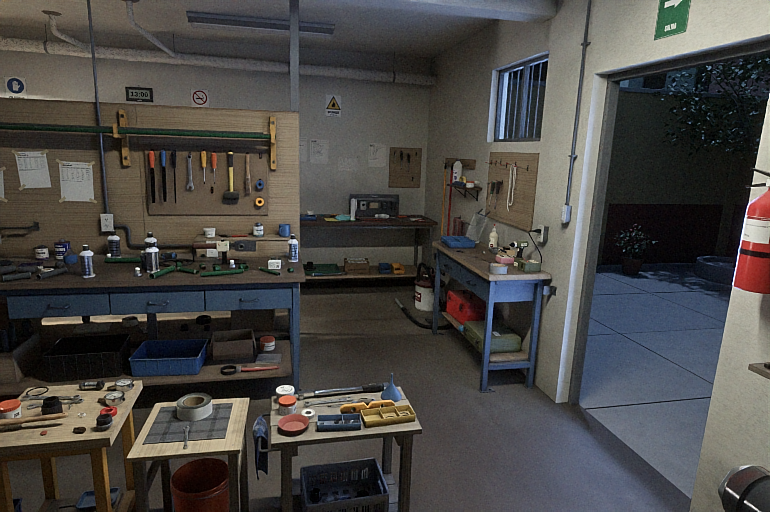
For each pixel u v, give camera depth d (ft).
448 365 12.497
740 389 6.469
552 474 8.366
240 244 10.081
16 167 10.055
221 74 17.368
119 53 15.834
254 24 13.664
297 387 10.052
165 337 11.866
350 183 19.196
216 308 9.350
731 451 6.611
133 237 10.831
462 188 14.532
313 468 6.983
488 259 11.997
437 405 10.511
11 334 9.516
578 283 10.249
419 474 8.250
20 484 7.694
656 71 8.188
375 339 14.045
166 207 10.796
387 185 19.534
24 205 10.235
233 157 10.874
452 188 16.837
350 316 15.899
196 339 10.804
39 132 10.009
